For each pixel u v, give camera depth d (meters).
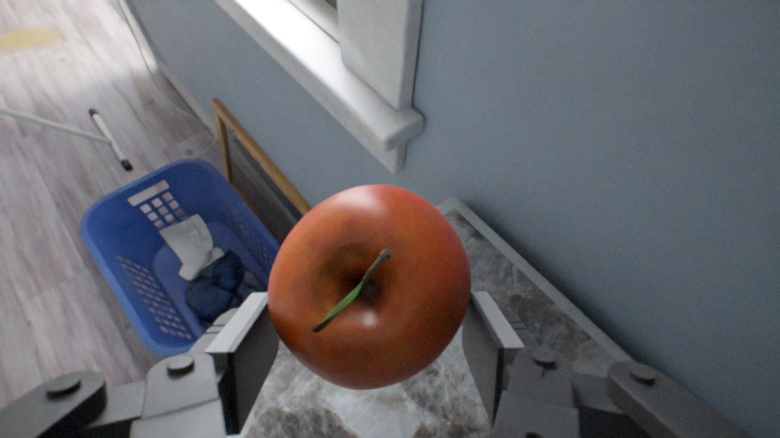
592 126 0.254
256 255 1.309
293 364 0.290
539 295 0.335
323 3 0.483
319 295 0.098
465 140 0.363
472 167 0.377
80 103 1.614
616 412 0.076
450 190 0.431
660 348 0.314
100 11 1.956
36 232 1.292
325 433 0.268
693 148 0.213
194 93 1.477
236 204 1.124
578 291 0.354
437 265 0.098
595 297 0.341
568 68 0.245
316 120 0.634
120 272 1.020
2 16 1.876
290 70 0.556
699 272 0.251
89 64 1.742
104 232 1.093
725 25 0.175
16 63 1.711
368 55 0.376
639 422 0.072
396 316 0.098
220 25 0.760
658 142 0.226
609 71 0.226
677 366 0.310
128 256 1.150
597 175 0.271
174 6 0.970
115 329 1.147
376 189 0.108
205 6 0.769
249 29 0.595
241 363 0.092
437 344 0.102
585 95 0.246
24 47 1.770
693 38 0.187
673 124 0.214
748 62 0.176
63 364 1.087
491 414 0.096
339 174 0.690
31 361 1.085
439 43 0.321
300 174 0.902
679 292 0.271
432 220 0.105
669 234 0.253
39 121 1.279
